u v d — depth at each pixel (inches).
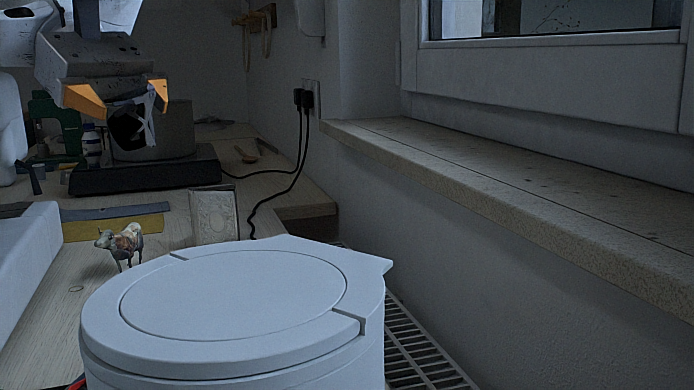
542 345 21.56
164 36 96.22
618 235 16.36
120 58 27.20
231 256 11.55
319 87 50.59
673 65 19.57
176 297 9.69
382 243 38.35
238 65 100.55
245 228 41.53
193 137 57.63
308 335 8.26
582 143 25.46
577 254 16.61
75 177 51.16
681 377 15.43
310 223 60.32
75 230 42.17
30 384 22.55
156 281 10.40
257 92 89.41
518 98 28.62
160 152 54.42
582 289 19.02
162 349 8.00
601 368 18.49
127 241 32.93
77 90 25.19
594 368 18.82
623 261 14.86
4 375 23.25
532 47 27.24
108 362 8.17
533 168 25.39
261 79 84.00
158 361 7.73
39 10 27.56
